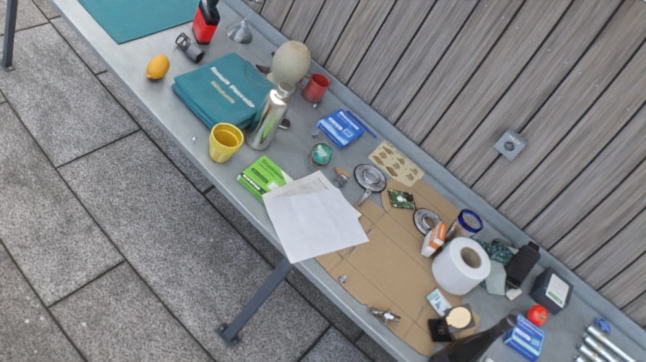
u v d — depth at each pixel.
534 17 1.550
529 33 1.569
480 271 1.413
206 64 1.869
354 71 2.036
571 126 1.527
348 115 1.973
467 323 1.238
